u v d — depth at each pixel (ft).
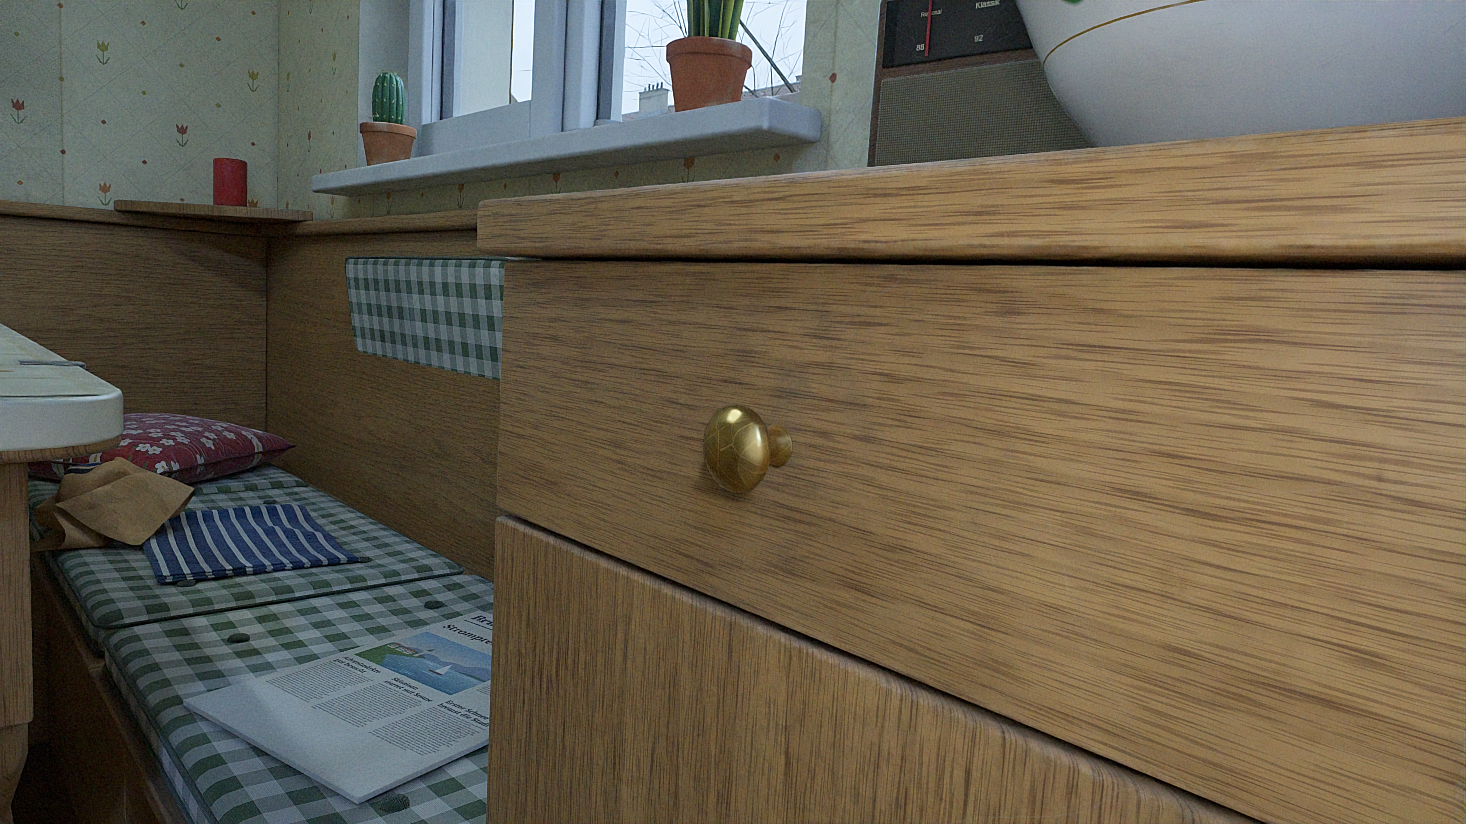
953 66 1.857
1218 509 0.722
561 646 1.433
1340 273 0.659
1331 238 0.619
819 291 1.020
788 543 1.067
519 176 4.126
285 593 3.530
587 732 1.387
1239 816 0.739
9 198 5.647
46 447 1.539
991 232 0.806
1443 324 0.615
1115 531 0.783
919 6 1.894
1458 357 0.610
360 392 5.381
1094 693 0.801
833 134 2.799
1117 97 1.048
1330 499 0.666
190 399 6.355
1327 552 0.669
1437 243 0.578
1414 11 0.847
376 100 5.061
